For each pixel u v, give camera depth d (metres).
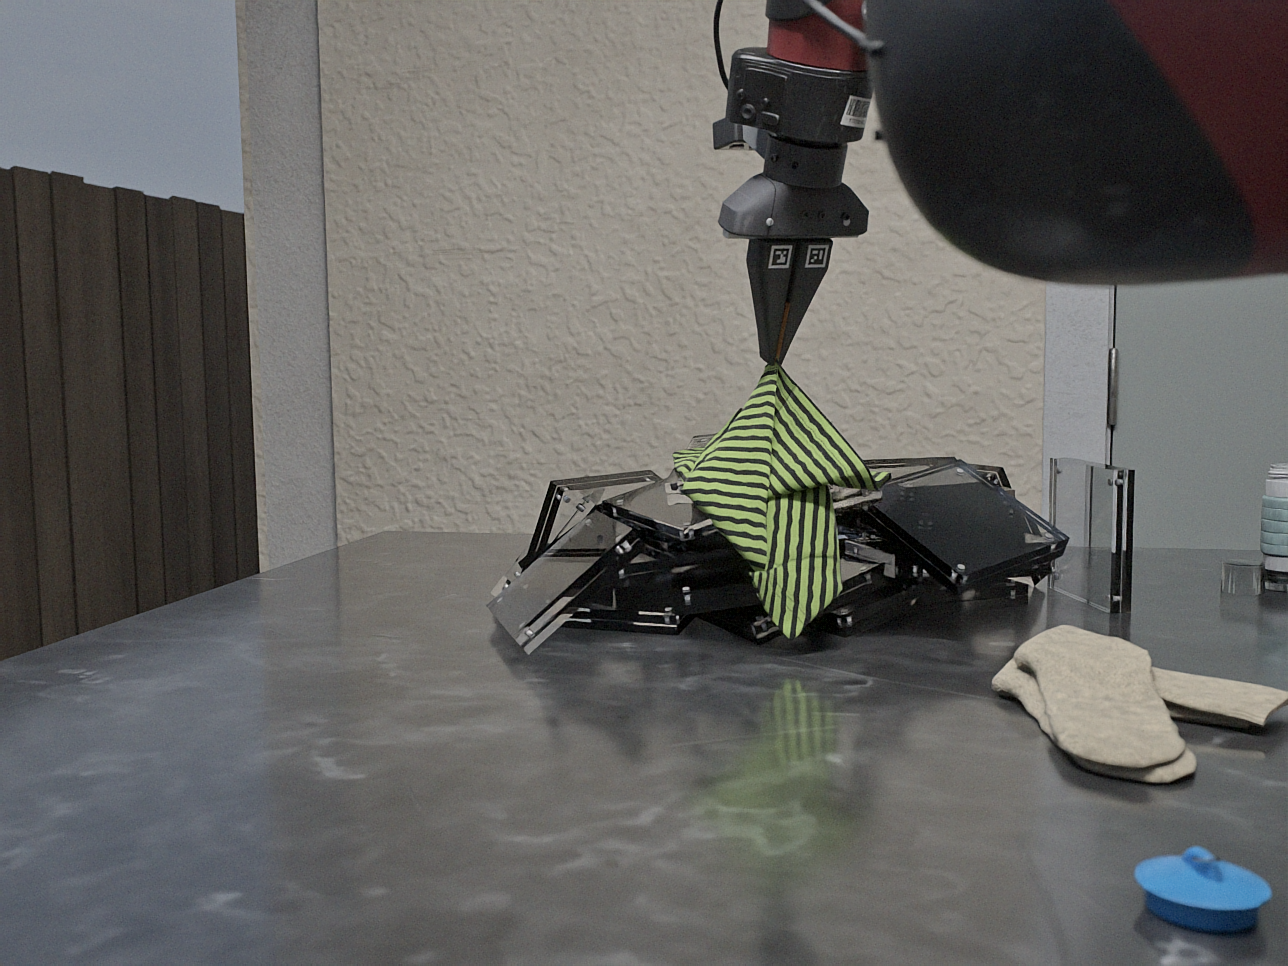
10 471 3.547
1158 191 0.351
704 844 0.602
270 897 0.550
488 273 1.714
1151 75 0.338
